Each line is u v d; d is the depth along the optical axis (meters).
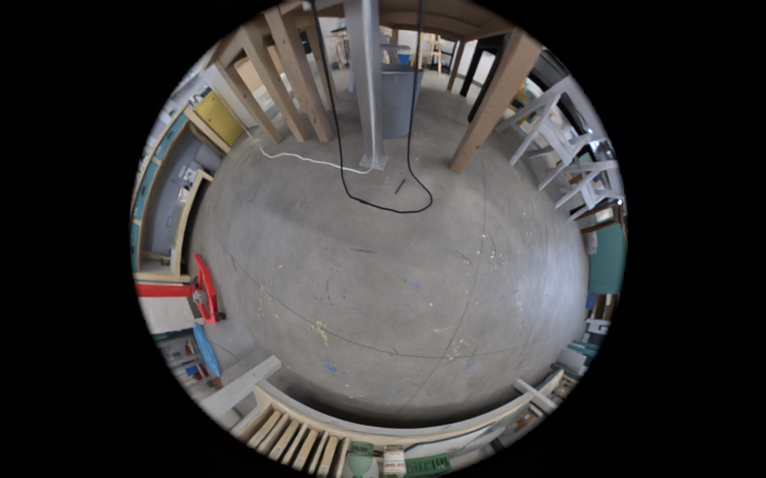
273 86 0.189
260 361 0.312
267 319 0.382
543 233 0.414
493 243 0.424
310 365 0.337
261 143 0.626
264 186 0.519
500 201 0.462
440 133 0.550
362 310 0.397
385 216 0.459
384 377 0.326
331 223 0.460
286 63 0.112
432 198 0.461
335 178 0.498
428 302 0.395
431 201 0.459
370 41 0.067
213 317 0.270
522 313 0.335
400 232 0.446
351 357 0.354
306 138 0.561
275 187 0.510
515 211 0.450
